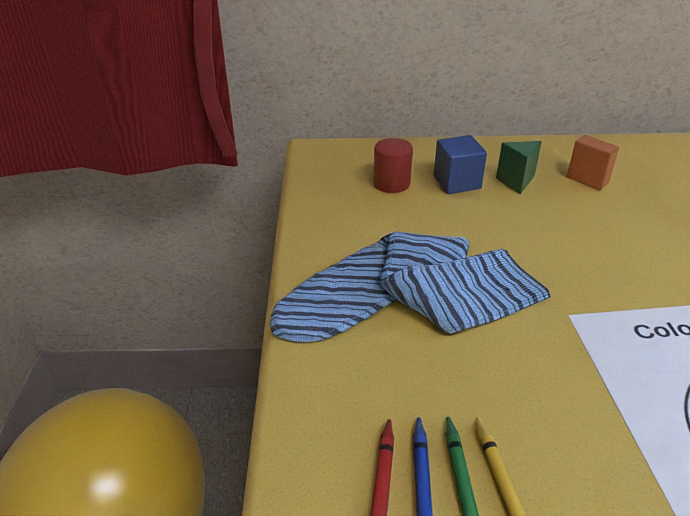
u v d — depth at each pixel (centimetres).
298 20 72.8
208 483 97.9
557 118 80.9
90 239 92.2
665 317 51.6
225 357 107.8
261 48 74.8
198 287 98.3
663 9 72.4
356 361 48.3
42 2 64.4
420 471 40.0
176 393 111.7
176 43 67.7
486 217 62.9
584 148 65.3
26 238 91.9
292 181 68.5
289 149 74.2
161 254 94.1
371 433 43.3
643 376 46.8
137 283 97.6
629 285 54.8
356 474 40.8
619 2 71.9
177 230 91.3
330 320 50.6
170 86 70.3
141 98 69.7
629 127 81.8
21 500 69.6
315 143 75.0
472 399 45.4
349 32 73.7
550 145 74.0
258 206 88.9
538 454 41.8
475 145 65.1
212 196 87.7
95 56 66.2
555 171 69.5
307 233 61.1
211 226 91.0
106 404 77.2
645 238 59.9
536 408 44.7
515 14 72.6
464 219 62.6
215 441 103.8
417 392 46.0
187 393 111.6
